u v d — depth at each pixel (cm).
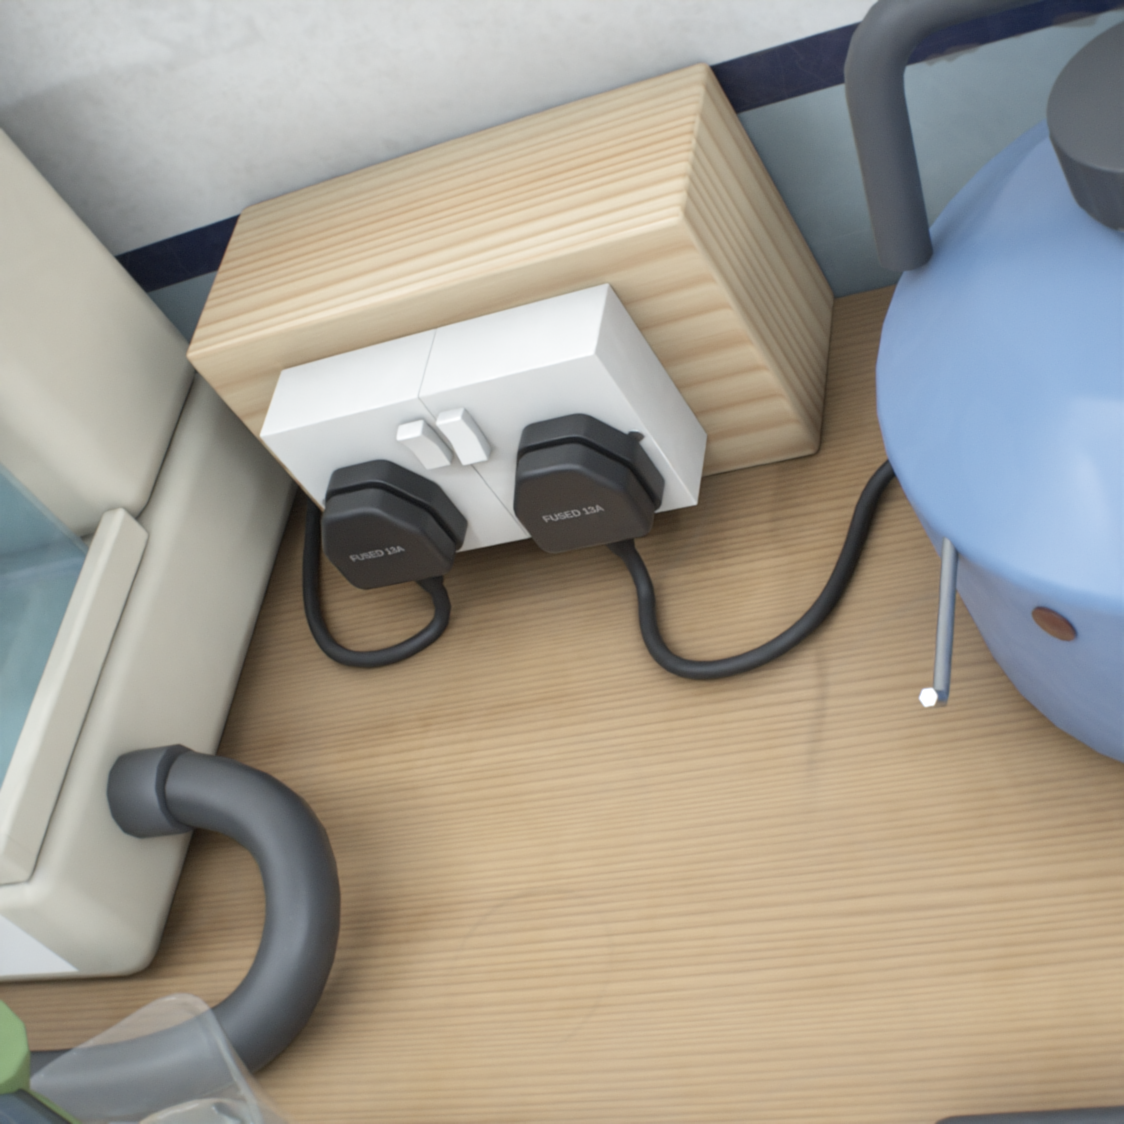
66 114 76.8
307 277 73.2
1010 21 65.7
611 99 70.5
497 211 69.6
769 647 66.9
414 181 73.7
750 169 71.2
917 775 61.7
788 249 73.4
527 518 68.9
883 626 66.2
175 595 76.2
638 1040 60.7
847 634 66.8
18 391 70.4
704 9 67.7
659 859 64.8
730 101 70.9
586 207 67.0
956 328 54.7
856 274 77.0
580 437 66.9
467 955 66.3
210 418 80.3
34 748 67.7
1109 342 49.6
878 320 75.7
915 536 68.0
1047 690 56.4
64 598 76.0
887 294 76.3
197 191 79.3
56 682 69.4
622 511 67.6
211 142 76.9
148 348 77.2
